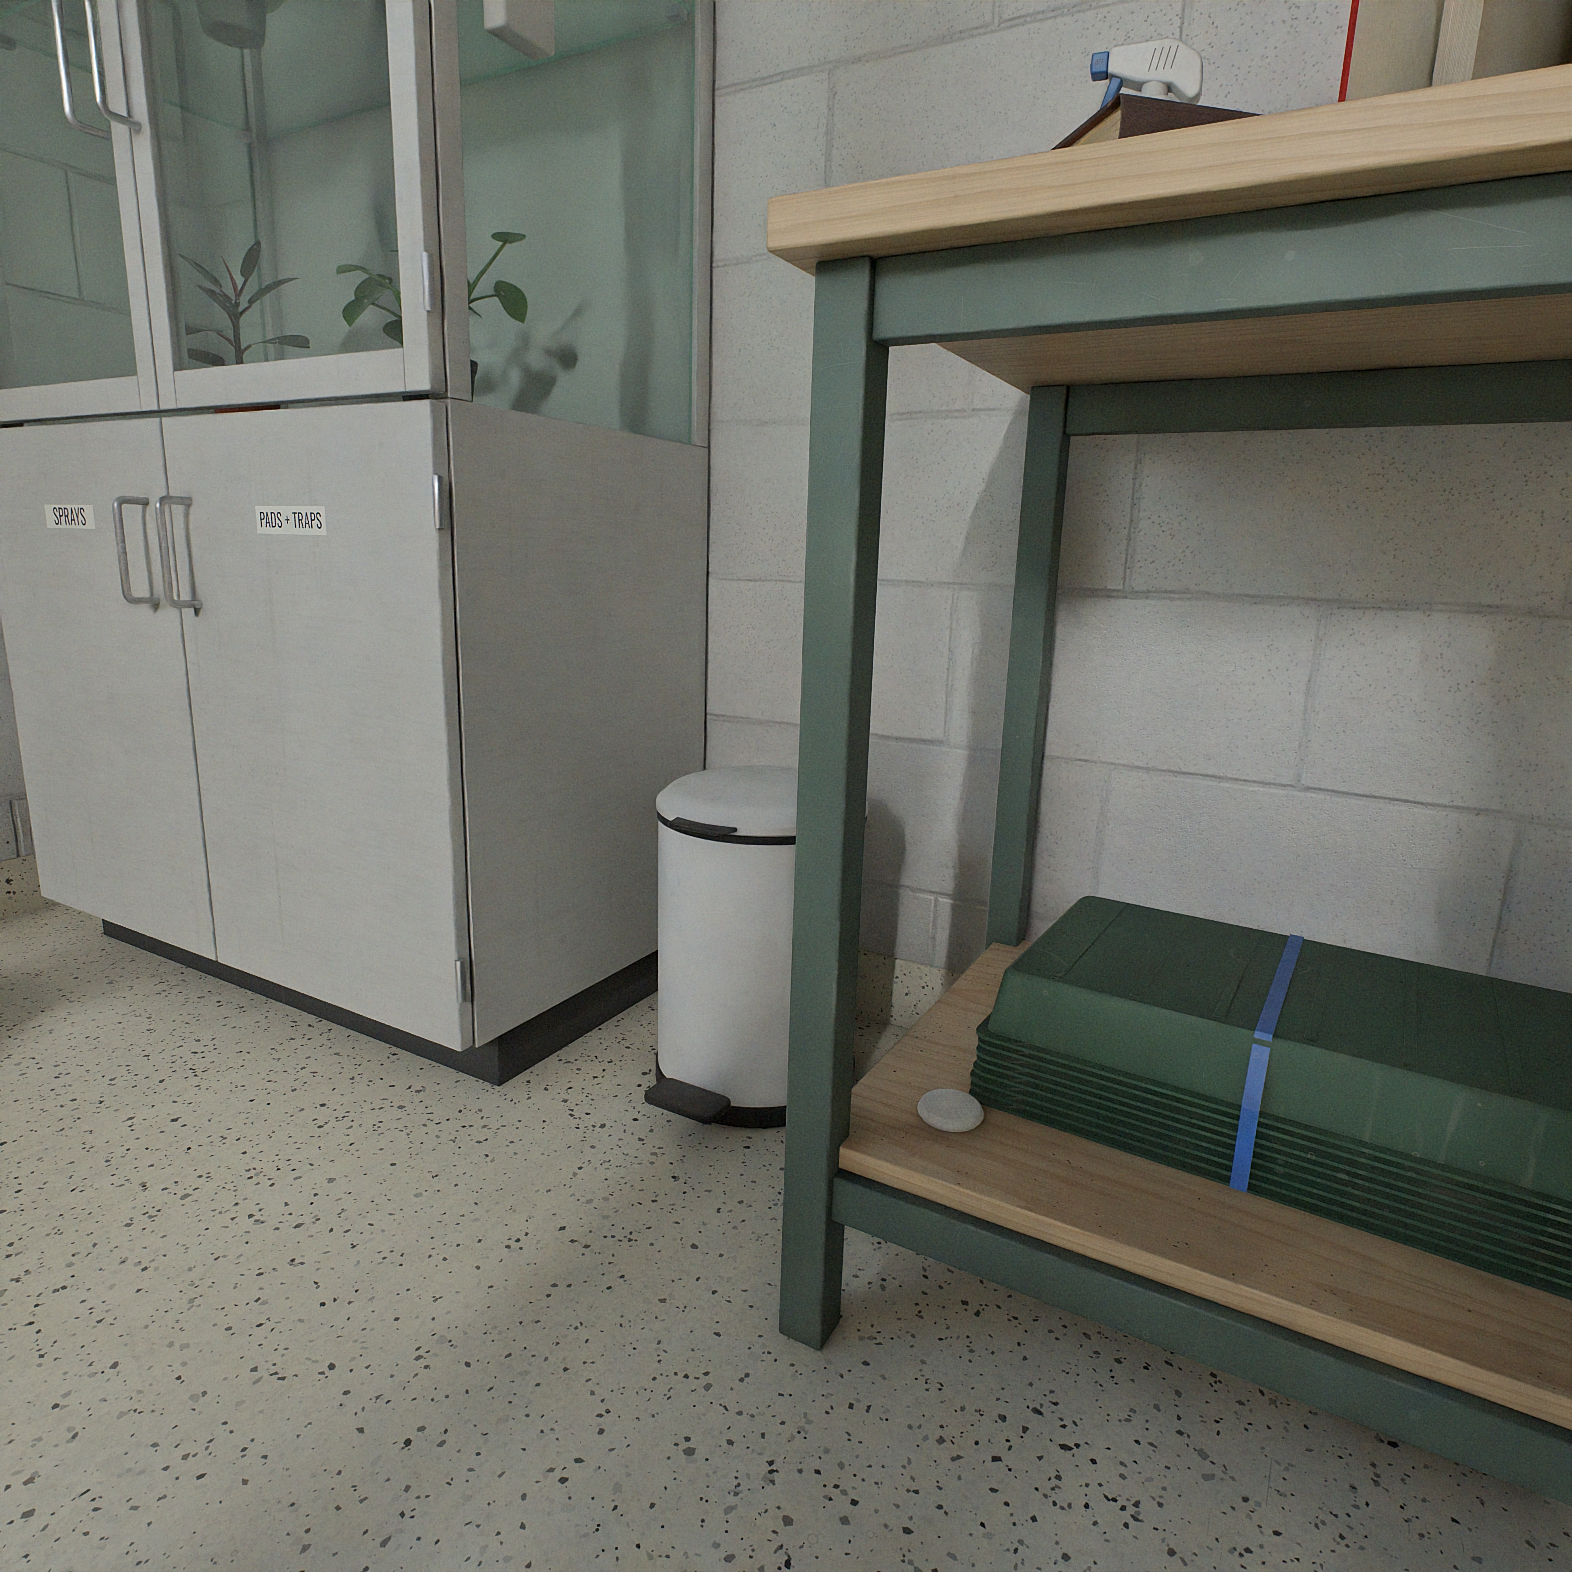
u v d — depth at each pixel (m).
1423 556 0.987
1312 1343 0.628
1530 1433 0.569
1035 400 1.080
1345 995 0.812
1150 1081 0.777
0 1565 0.624
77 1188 0.985
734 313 1.311
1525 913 0.999
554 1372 0.783
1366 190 0.497
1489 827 1.001
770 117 1.238
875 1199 0.765
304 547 1.080
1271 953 0.896
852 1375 0.789
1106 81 1.049
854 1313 0.854
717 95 1.267
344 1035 1.306
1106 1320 0.687
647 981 1.439
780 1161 1.065
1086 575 1.150
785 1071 1.114
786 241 0.621
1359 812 1.056
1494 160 0.457
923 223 0.577
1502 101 0.443
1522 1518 0.687
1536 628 0.953
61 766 1.431
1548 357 0.861
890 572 1.268
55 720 1.416
